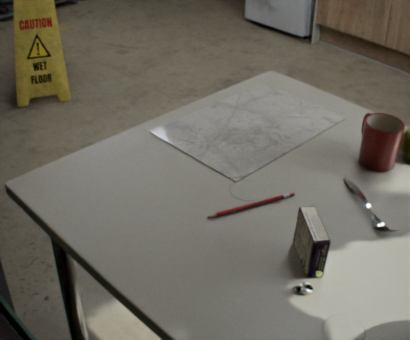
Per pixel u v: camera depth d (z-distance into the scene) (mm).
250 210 963
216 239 895
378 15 3328
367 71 3405
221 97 1338
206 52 3587
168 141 1151
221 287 803
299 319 751
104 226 916
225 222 933
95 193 994
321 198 996
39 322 1653
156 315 753
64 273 1108
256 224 930
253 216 948
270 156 1109
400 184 1038
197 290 797
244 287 804
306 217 831
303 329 735
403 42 3268
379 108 2967
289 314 759
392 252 871
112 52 3564
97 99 2976
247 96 1340
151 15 4240
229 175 1049
